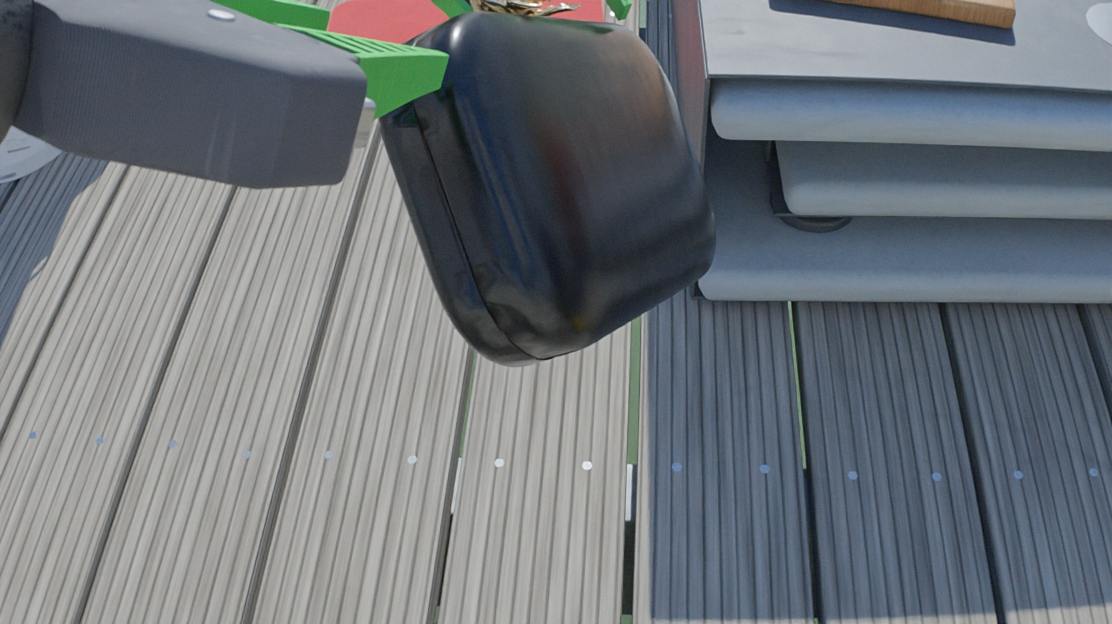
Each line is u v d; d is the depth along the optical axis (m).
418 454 0.727
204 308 0.826
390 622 0.642
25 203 0.926
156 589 0.659
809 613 0.634
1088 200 0.714
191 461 0.727
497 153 0.304
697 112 0.721
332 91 0.186
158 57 0.169
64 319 0.824
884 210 0.731
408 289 0.832
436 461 0.723
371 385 0.769
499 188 0.303
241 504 0.703
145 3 0.186
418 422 0.745
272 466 0.723
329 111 0.188
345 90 0.189
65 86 0.168
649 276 0.368
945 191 0.720
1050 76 0.644
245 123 0.178
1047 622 0.617
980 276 0.761
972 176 0.725
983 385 0.746
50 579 0.663
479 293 0.310
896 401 0.741
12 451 0.735
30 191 0.937
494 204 0.302
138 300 0.835
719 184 0.834
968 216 0.735
